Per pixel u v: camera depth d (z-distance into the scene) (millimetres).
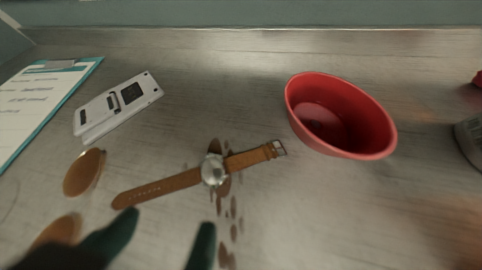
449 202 164
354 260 142
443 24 291
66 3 423
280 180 192
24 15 492
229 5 341
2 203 204
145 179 208
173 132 254
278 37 354
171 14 387
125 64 414
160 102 304
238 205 179
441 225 153
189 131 253
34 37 535
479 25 276
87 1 404
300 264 144
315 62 345
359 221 160
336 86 227
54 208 194
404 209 163
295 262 145
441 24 292
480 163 177
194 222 172
